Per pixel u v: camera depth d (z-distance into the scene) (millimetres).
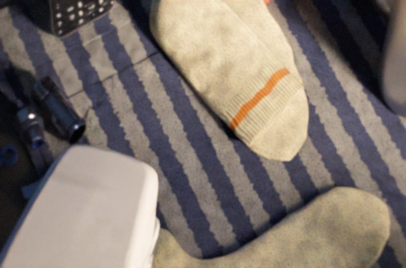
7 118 897
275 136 885
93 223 402
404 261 851
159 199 866
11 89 904
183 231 855
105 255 395
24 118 868
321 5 949
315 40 934
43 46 923
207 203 866
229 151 886
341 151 890
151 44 927
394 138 896
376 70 923
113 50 923
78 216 404
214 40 904
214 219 861
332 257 841
